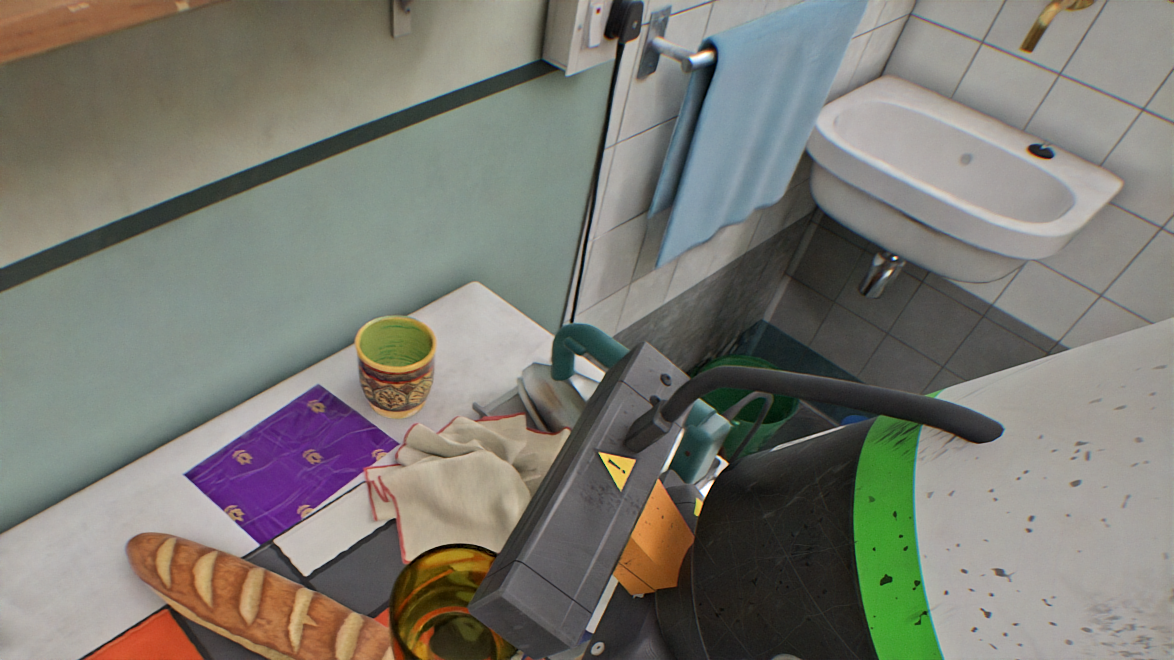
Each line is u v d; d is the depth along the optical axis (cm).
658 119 101.3
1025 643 14.2
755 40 88.8
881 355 174.2
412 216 83.4
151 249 64.5
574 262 113.3
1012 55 123.2
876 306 168.6
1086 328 137.0
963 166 130.4
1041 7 116.3
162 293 68.4
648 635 25.1
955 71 131.3
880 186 119.3
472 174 85.3
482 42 73.1
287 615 62.5
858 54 128.9
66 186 56.0
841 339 180.2
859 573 16.9
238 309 75.8
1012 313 146.3
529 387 80.3
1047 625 13.8
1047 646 13.9
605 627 27.0
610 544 22.6
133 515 74.4
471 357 88.6
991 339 152.3
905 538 16.0
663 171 101.0
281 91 62.5
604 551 22.5
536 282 110.2
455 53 71.9
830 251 170.2
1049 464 13.9
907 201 117.2
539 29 76.8
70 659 65.3
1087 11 111.8
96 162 56.3
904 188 116.5
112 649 65.8
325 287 81.9
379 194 77.9
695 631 24.1
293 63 61.5
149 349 71.7
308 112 65.7
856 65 131.4
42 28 32.0
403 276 89.4
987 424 15.1
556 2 74.2
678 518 25.2
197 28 54.4
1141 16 106.9
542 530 21.9
